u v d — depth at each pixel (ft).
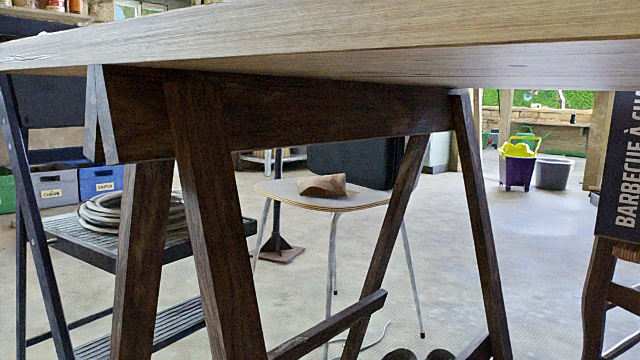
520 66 0.894
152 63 1.135
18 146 2.676
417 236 7.742
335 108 1.935
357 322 3.264
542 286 5.782
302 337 2.780
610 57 0.661
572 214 9.544
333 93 1.937
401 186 3.112
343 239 7.485
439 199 10.632
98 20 10.405
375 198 3.816
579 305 5.258
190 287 5.478
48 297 2.683
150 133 1.281
